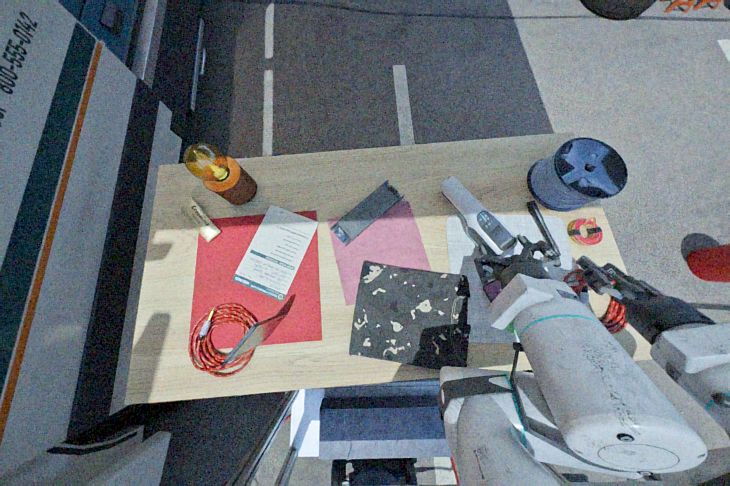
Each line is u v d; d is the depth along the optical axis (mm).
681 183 1500
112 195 772
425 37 1848
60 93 648
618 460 209
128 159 828
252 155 1600
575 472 1127
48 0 639
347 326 511
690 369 270
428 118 1655
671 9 1855
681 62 1746
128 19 1033
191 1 1393
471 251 547
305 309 518
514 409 285
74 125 675
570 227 552
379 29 1878
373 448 957
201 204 590
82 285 665
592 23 1859
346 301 523
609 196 487
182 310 525
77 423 620
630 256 1386
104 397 689
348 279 535
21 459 520
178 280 542
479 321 508
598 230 535
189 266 550
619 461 210
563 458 262
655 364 1240
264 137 1636
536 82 1720
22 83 573
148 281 543
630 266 1371
